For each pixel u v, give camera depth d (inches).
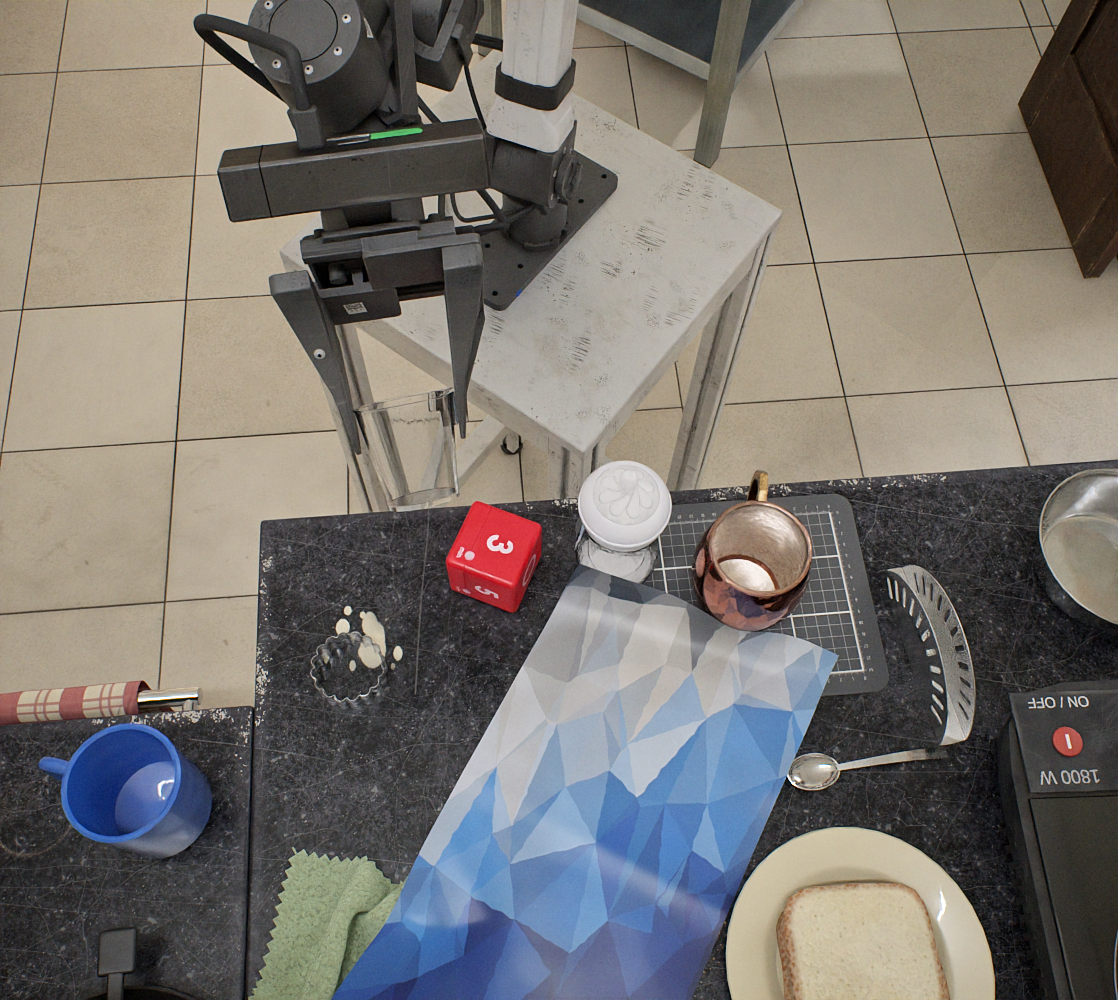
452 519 37.25
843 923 30.18
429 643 35.35
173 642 70.30
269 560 36.46
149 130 88.75
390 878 32.22
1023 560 37.08
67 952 31.17
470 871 32.15
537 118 36.23
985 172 88.84
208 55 92.45
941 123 91.02
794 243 85.29
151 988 29.97
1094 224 81.97
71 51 92.29
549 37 34.14
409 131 20.69
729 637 34.97
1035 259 85.14
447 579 36.31
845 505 37.71
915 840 33.03
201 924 31.57
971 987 30.68
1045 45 95.20
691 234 43.38
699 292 42.18
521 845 32.69
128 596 71.58
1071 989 29.10
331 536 36.88
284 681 34.70
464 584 35.09
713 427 58.68
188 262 83.26
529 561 34.64
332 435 77.06
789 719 34.43
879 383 79.93
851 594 36.31
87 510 74.16
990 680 35.24
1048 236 86.15
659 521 32.01
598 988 31.05
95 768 30.97
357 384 51.14
